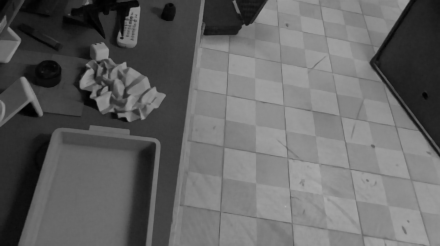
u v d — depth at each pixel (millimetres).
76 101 1102
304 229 1873
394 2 3281
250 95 2352
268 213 1893
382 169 2174
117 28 1321
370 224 1949
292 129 2244
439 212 2062
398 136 2348
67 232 877
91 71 1155
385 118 2423
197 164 1996
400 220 1992
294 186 2011
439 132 2297
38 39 1230
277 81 2465
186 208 1839
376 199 2046
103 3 1152
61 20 1300
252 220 1857
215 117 2204
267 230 1838
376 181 2117
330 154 2178
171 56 1282
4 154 972
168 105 1154
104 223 904
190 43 1336
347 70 2643
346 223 1930
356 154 2209
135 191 965
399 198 2074
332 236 1875
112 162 1004
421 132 2401
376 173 2150
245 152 2091
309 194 1997
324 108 2389
